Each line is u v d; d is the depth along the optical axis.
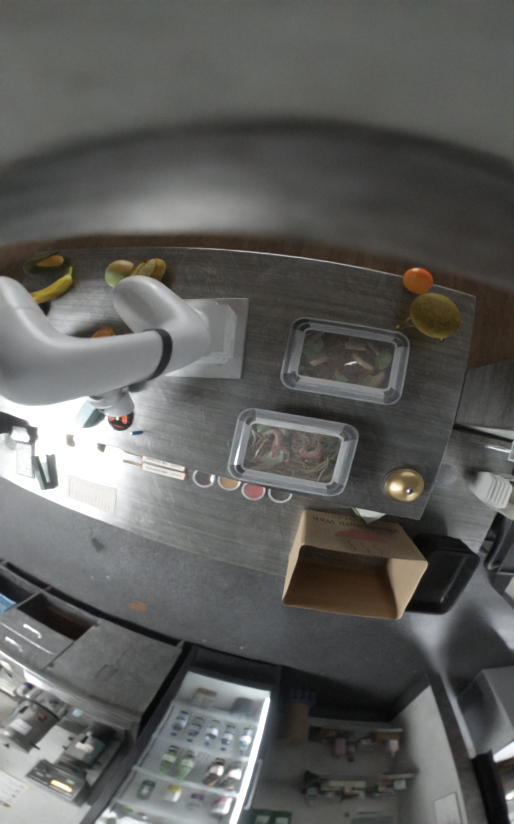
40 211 0.063
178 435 0.683
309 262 0.614
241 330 0.633
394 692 1.628
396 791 0.711
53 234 0.080
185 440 0.681
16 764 0.590
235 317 0.624
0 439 1.062
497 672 1.389
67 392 0.253
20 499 2.113
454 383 0.572
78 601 2.073
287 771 1.023
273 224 0.063
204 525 0.912
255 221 0.063
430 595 0.685
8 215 0.063
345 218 0.054
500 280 0.057
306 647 1.744
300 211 0.055
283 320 0.631
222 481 0.869
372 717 1.574
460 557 0.668
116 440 0.713
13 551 2.183
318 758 1.150
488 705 1.127
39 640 1.437
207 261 0.655
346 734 1.281
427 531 0.792
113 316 0.703
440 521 0.784
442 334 0.513
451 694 1.531
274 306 0.633
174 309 0.371
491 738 0.831
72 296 0.726
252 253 0.635
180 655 1.755
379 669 1.651
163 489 0.931
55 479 1.011
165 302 0.371
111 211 0.064
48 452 1.011
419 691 1.479
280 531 0.871
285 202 0.053
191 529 0.921
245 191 0.051
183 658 1.927
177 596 1.892
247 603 1.803
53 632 1.563
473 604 1.524
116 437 0.713
